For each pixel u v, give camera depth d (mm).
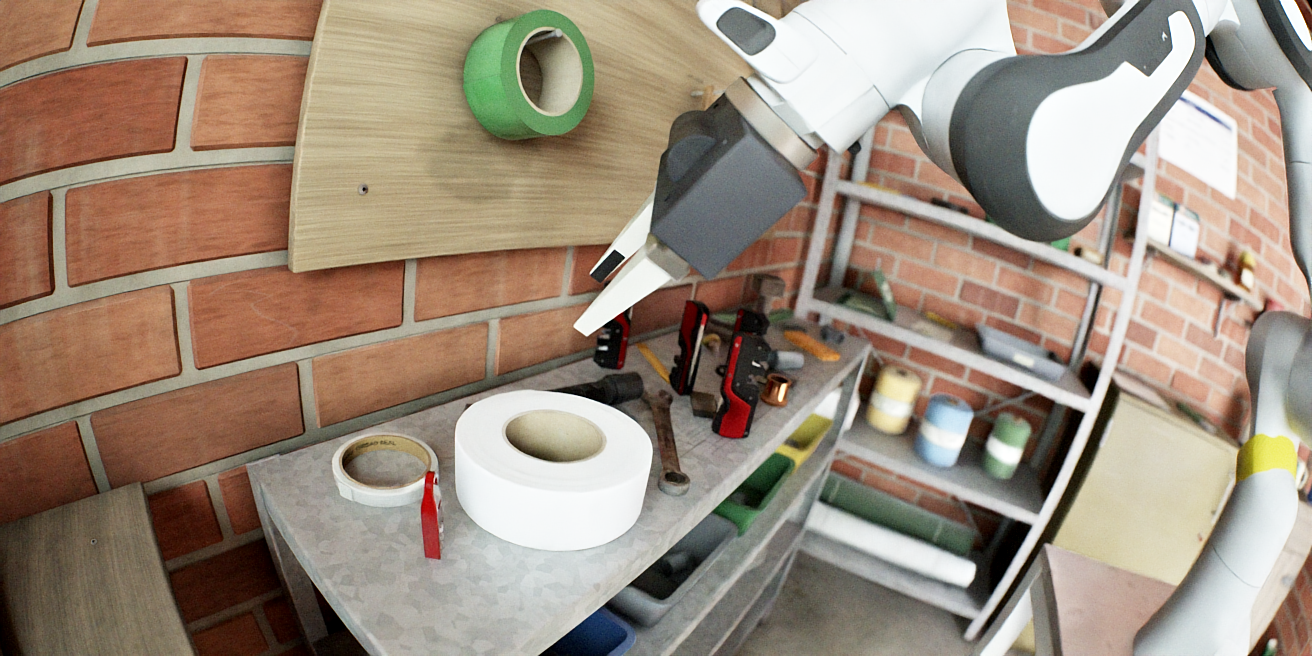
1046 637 360
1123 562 947
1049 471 1381
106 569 157
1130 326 1172
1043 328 1373
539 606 304
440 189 427
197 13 197
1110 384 1032
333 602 269
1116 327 950
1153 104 154
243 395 340
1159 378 1115
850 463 1845
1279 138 532
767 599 1332
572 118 436
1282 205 607
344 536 312
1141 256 874
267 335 350
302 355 388
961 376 1567
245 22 236
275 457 367
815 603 1460
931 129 264
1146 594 361
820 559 1678
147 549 194
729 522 714
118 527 192
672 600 552
